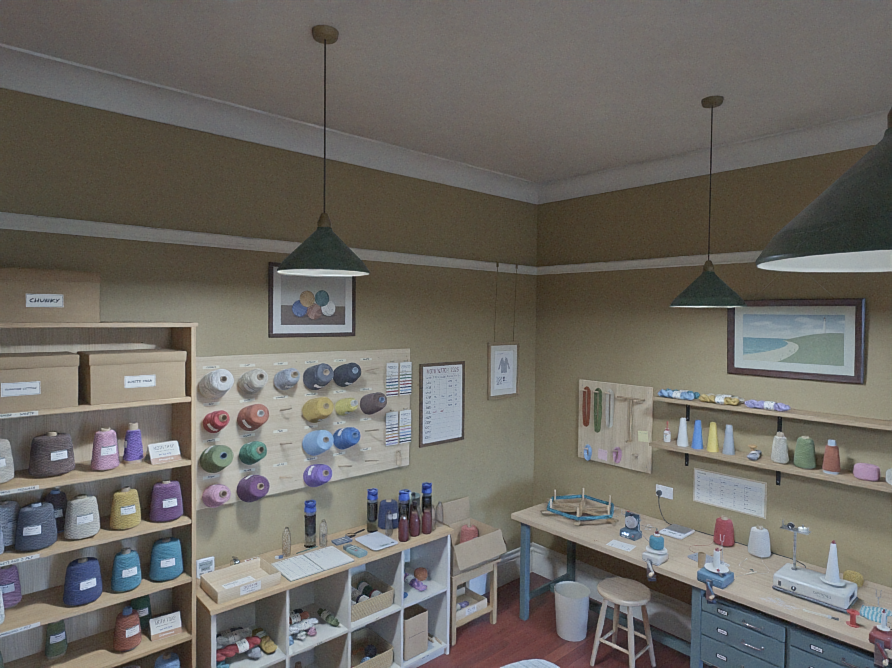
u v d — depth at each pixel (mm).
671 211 3791
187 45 2215
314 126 3125
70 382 2253
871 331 2978
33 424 2407
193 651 2584
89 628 2566
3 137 2335
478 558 3690
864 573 3012
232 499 2985
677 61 2308
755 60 2292
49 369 2206
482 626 3869
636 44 2168
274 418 3130
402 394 3698
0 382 2107
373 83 2560
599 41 2147
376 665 3227
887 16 1949
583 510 3858
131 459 2486
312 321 3292
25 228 2385
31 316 2164
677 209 3760
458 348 4095
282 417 3162
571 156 3695
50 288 2202
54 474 2269
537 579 4568
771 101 2722
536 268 4610
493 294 4326
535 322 4672
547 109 2859
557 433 4520
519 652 3575
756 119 2971
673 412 3795
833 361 3096
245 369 3013
